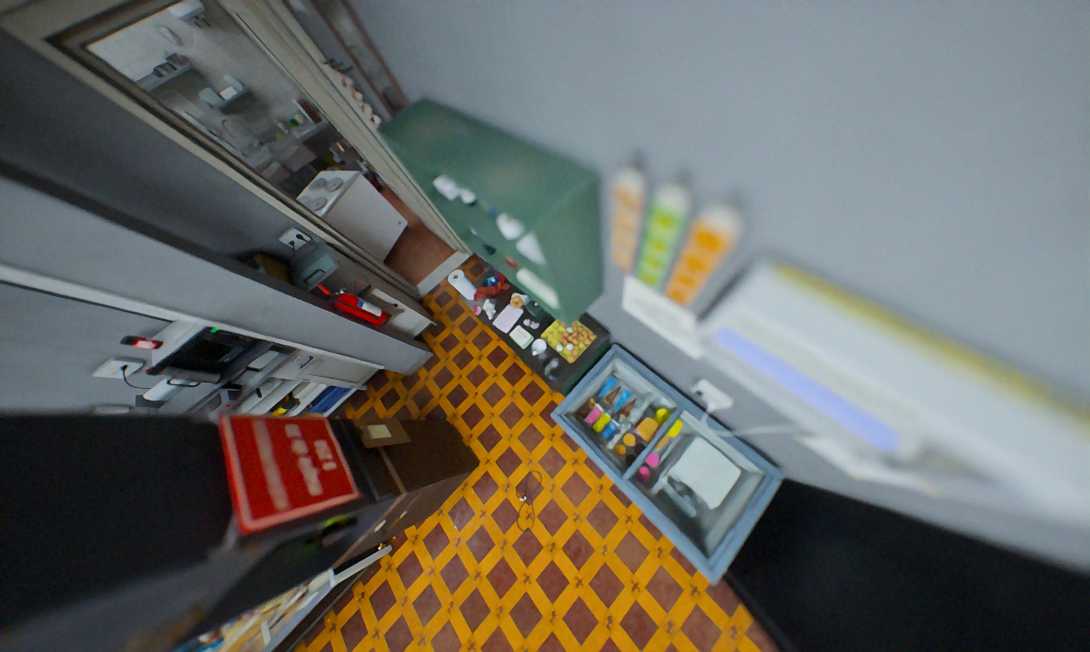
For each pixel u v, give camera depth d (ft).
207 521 2.309
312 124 12.265
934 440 1.502
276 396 6.700
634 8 1.071
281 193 5.694
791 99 0.948
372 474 4.067
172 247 3.384
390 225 10.944
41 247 2.710
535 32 1.468
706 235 1.575
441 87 2.663
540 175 2.057
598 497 6.293
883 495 2.471
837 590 2.425
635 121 1.454
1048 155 0.675
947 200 0.859
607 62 1.316
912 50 0.704
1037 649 1.427
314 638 6.037
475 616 5.722
